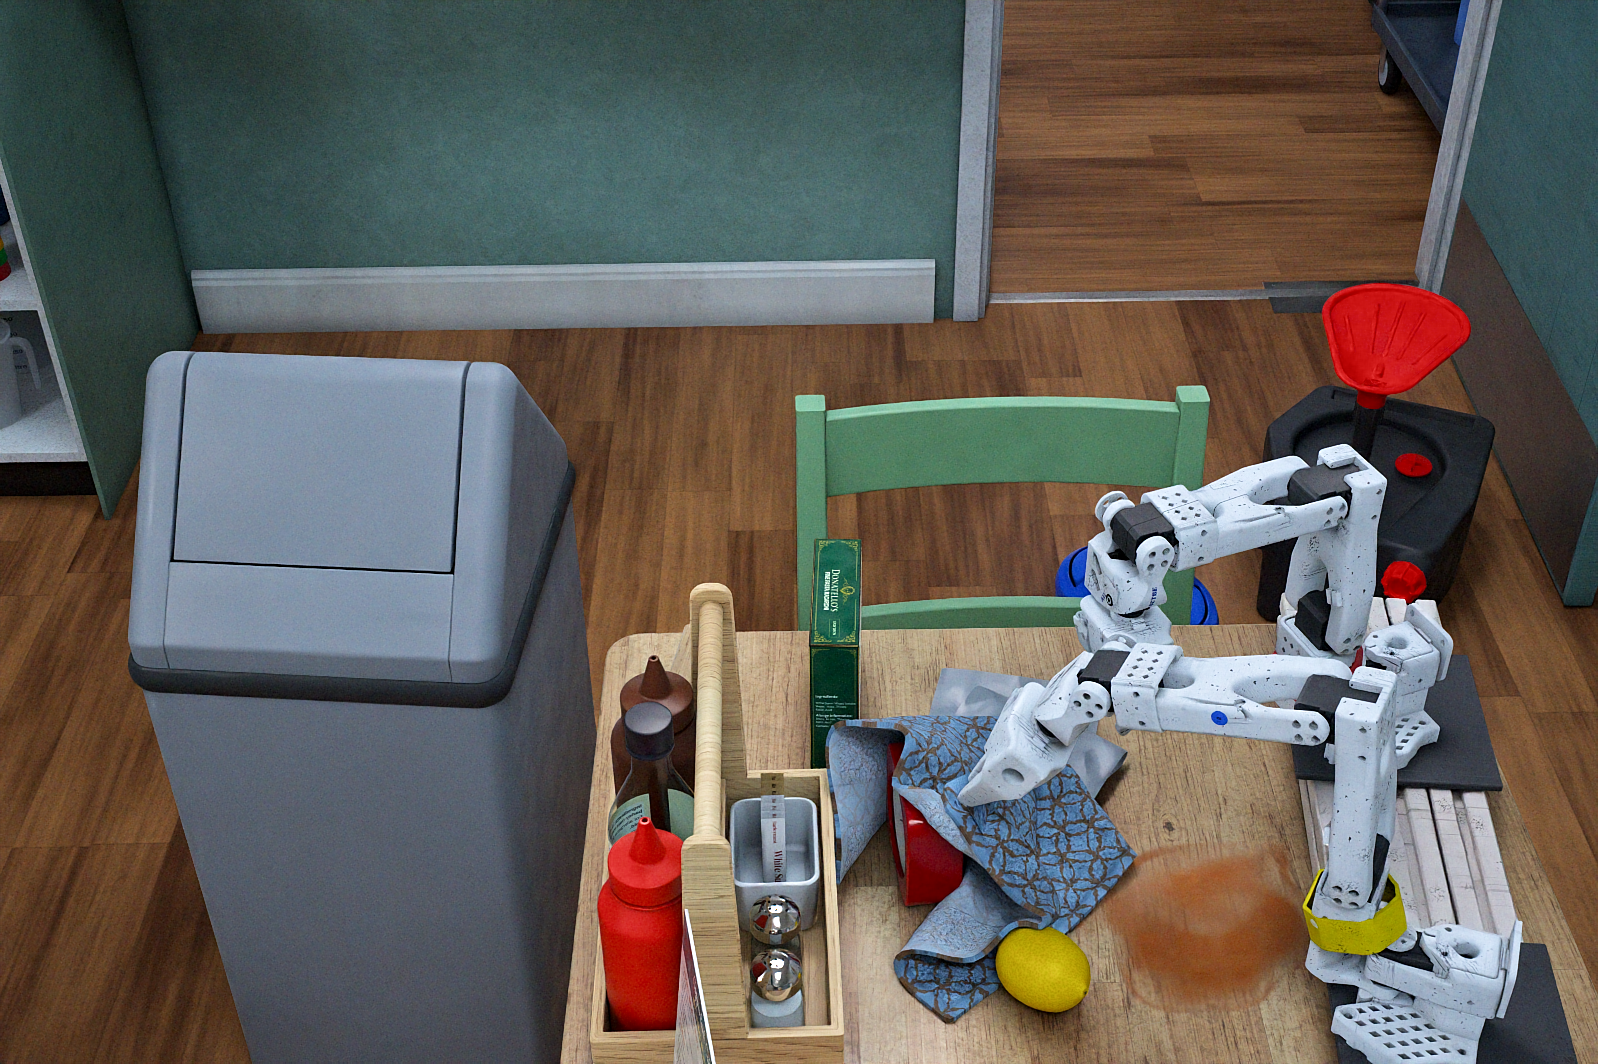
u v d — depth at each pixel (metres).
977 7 3.101
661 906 1.164
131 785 2.537
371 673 1.748
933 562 2.897
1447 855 1.347
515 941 1.956
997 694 1.520
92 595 2.859
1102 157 3.977
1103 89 4.244
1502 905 1.309
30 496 3.063
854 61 3.170
